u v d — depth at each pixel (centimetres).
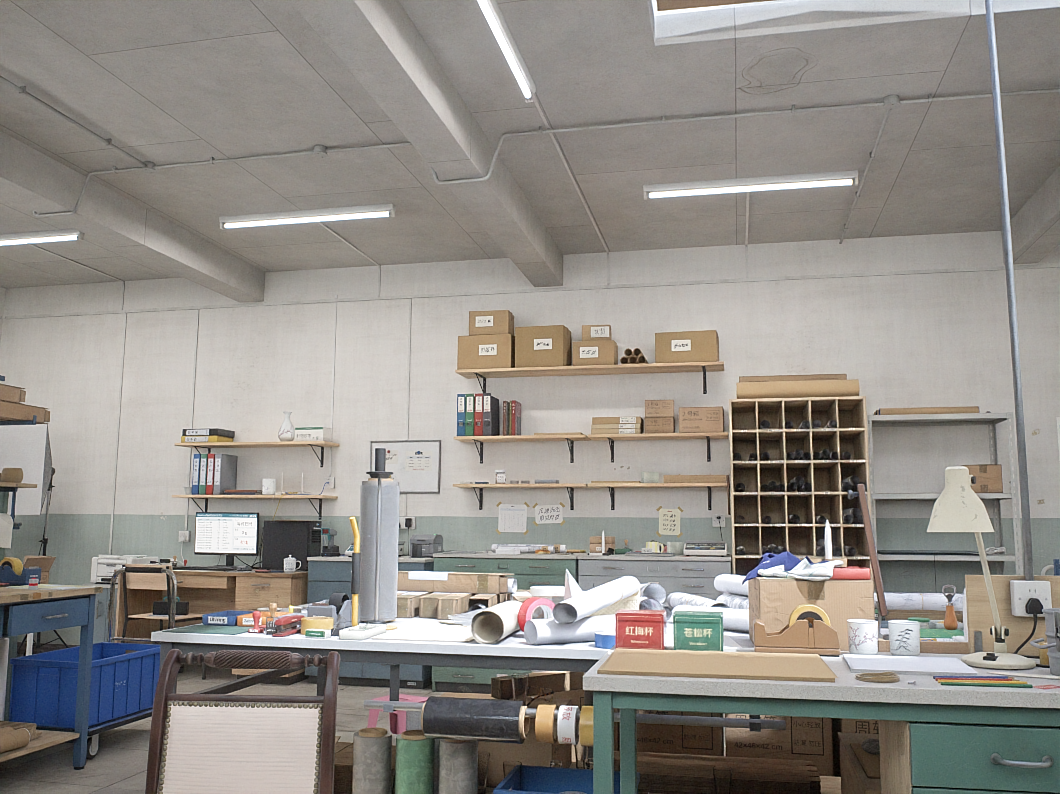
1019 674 198.4
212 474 704.4
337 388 718.7
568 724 253.3
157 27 374.1
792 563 261.7
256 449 726.9
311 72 412.5
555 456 673.7
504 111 451.4
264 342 738.0
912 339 630.2
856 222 613.2
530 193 564.2
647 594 342.8
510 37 377.3
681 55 395.6
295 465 717.7
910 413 592.1
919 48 387.0
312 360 726.6
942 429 618.1
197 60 401.5
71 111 451.6
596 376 675.1
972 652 230.9
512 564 602.7
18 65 405.1
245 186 554.2
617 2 355.3
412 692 603.2
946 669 202.7
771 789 309.2
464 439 666.4
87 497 754.6
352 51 346.4
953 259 631.3
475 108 448.2
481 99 438.6
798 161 510.7
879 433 626.7
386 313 718.2
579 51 393.0
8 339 793.1
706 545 595.1
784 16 377.2
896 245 640.9
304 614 317.3
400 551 662.3
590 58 398.9
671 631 299.6
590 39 383.0
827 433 594.0
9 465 704.9
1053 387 606.4
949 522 198.4
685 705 196.5
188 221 619.5
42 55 396.4
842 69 406.1
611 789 196.8
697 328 663.6
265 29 376.0
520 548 632.2
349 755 330.7
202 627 297.9
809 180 529.7
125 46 389.2
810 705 191.1
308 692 599.4
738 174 530.8
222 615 319.7
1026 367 611.7
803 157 505.0
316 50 393.0
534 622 264.2
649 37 381.0
